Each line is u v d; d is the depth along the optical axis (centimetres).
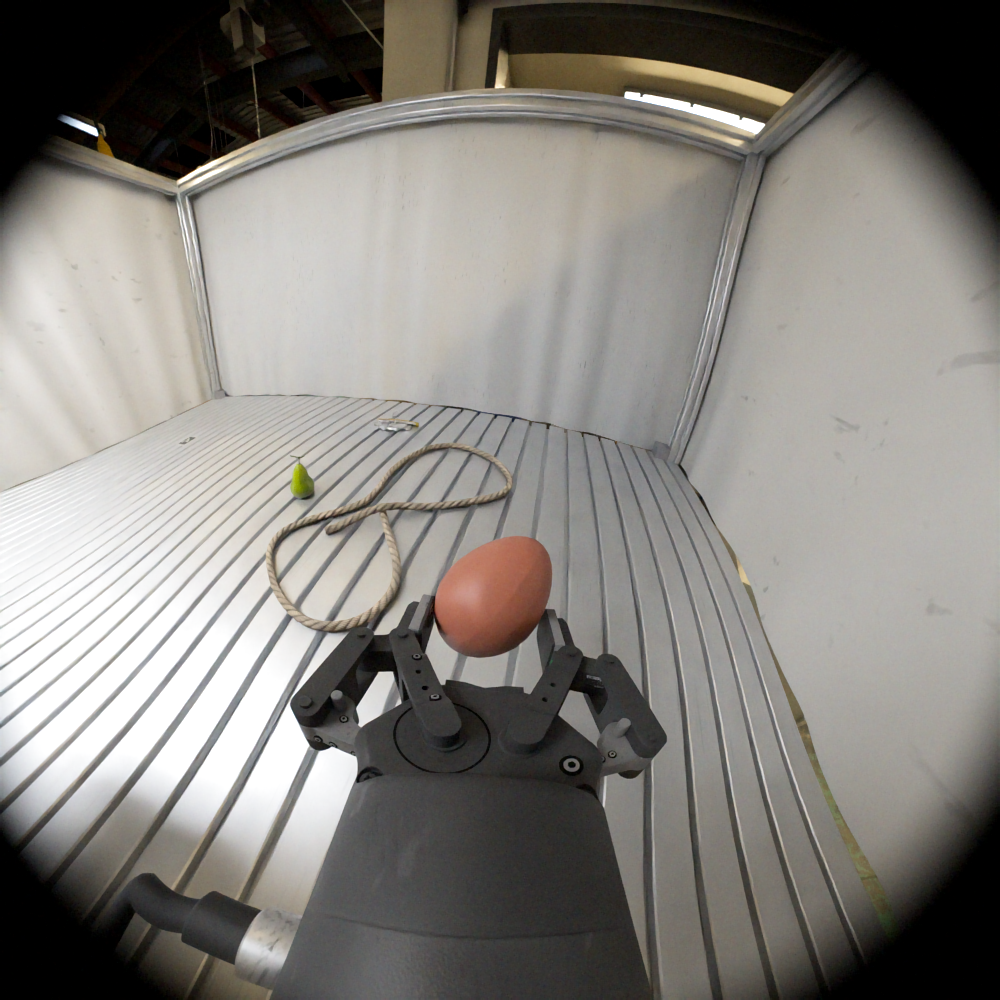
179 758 11.3
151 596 21.1
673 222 40.2
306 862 9.4
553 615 16.3
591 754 7.5
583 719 22.2
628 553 42.6
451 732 7.4
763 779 14.7
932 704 8.2
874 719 11.7
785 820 11.4
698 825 12.8
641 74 59.0
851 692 14.8
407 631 13.1
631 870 10.8
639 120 26.1
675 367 62.9
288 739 16.2
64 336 29.8
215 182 38.7
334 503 42.2
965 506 8.6
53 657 11.5
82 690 11.2
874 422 16.6
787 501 31.9
